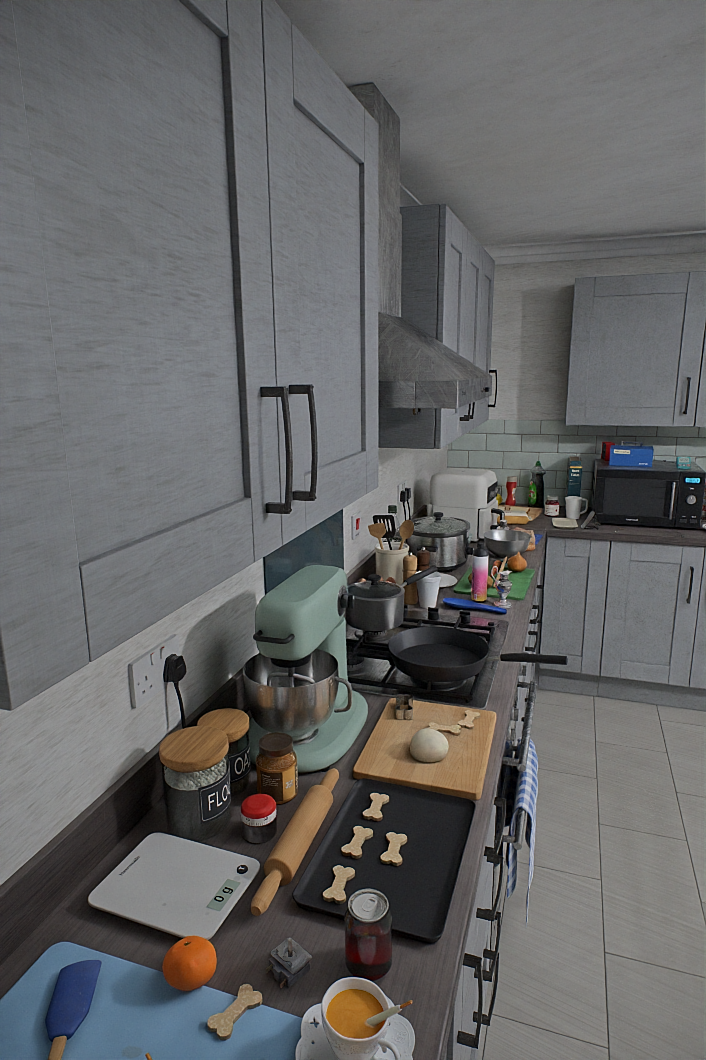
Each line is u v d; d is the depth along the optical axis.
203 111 0.751
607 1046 1.751
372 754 1.396
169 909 1.006
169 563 0.725
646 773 2.891
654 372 3.310
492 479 3.135
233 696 1.545
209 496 0.815
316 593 1.389
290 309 0.979
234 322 0.846
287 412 0.902
